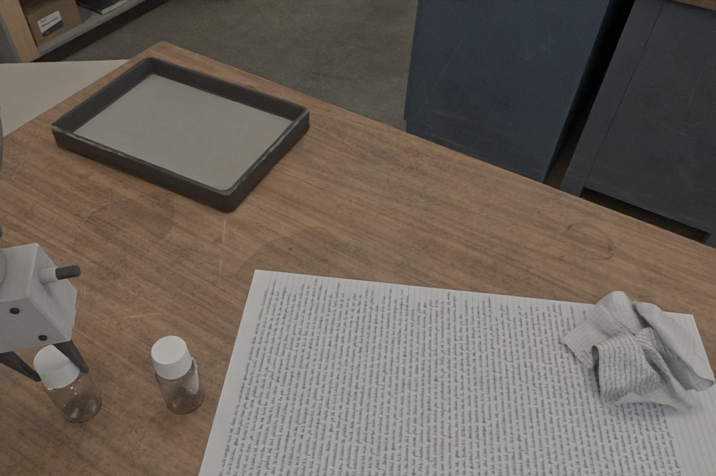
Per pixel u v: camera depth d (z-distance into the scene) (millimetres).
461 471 564
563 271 736
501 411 607
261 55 2659
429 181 837
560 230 783
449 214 795
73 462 555
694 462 579
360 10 2975
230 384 615
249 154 848
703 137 1701
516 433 592
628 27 1615
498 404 612
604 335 660
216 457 563
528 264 741
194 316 669
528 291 713
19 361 518
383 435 585
